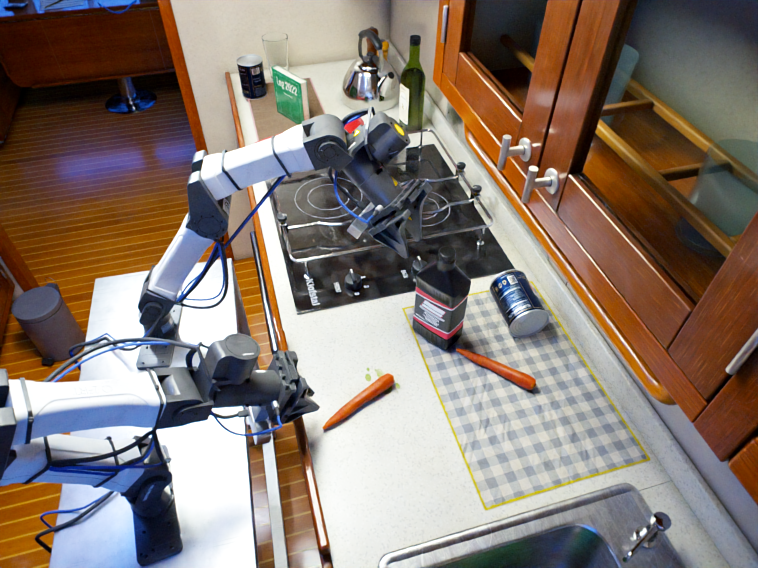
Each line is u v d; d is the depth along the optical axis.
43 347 2.136
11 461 0.668
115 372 1.135
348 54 2.061
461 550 0.861
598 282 0.550
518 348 1.136
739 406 0.406
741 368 0.398
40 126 3.449
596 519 0.894
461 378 1.085
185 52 1.899
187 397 0.777
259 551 1.709
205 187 0.905
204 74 1.968
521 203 0.724
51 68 3.021
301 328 1.172
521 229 1.306
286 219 1.301
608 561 0.873
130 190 2.991
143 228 2.772
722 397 0.421
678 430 0.924
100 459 0.733
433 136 1.702
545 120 0.586
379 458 0.969
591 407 1.040
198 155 0.941
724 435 0.426
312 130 0.896
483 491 0.927
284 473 1.885
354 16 1.969
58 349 2.159
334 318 1.192
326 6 1.919
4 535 1.739
